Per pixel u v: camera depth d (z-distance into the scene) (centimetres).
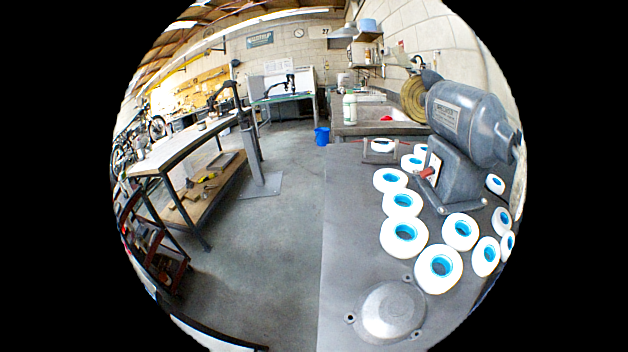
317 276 105.7
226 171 194.3
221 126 155.6
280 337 66.1
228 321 70.6
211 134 142.9
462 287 14.7
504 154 13.6
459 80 54.0
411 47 91.4
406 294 15.8
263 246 130.5
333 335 14.4
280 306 86.3
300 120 466.4
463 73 48.9
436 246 21.5
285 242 133.6
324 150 282.9
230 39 387.0
